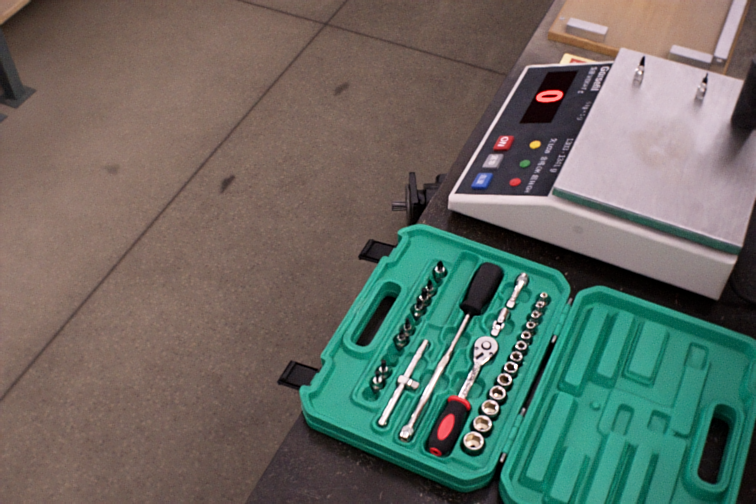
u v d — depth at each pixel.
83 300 2.054
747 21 1.394
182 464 1.780
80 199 2.268
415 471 0.890
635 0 1.407
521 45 2.669
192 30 2.737
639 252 1.017
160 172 2.328
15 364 1.940
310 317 2.016
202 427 1.835
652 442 0.894
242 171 2.327
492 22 2.747
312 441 0.920
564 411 0.907
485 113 1.253
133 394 1.888
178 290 2.071
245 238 2.174
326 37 2.704
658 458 0.881
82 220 2.220
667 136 1.064
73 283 2.088
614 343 0.960
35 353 1.959
